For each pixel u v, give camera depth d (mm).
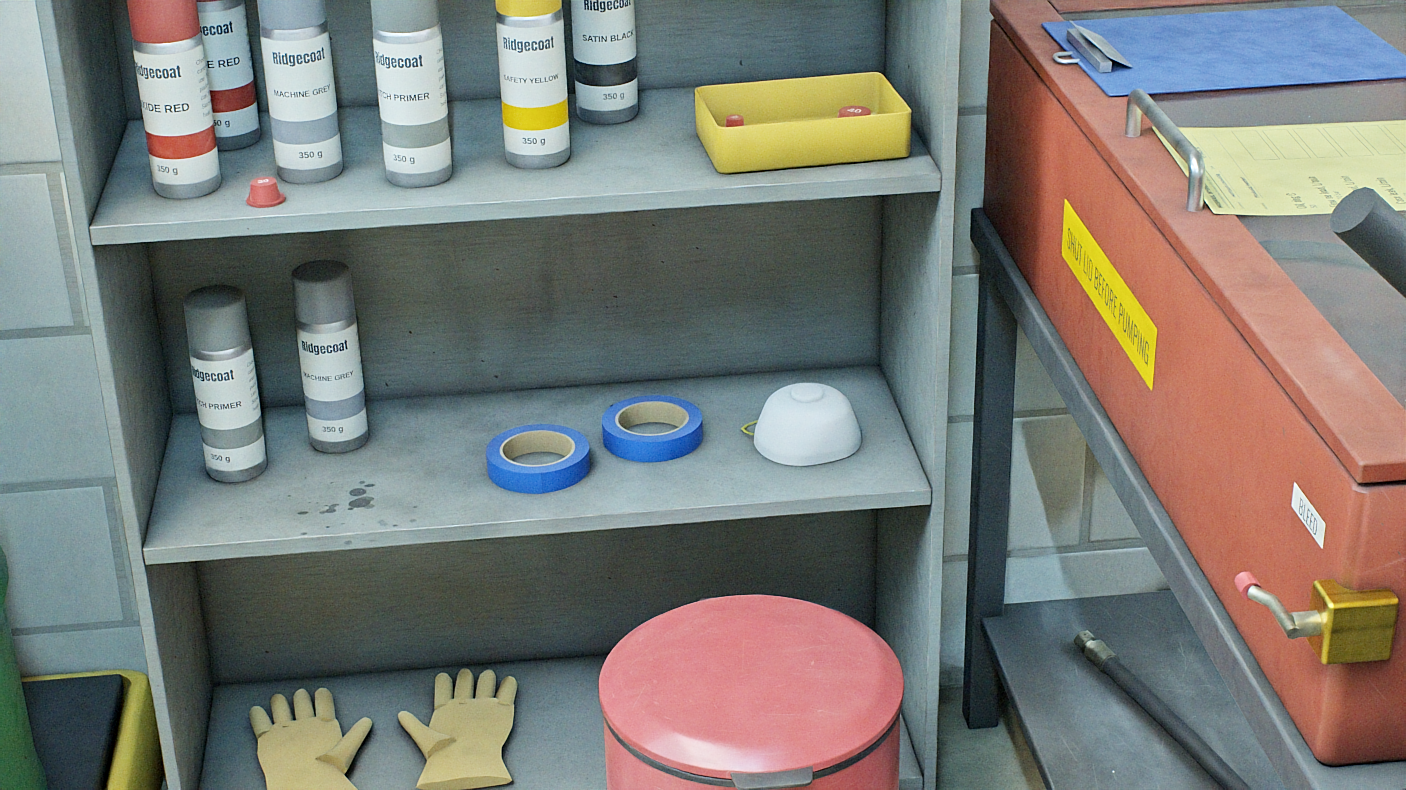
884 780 2087
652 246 2471
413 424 2461
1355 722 1514
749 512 2290
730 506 2284
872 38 2387
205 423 2323
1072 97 2060
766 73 2392
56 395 2505
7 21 2302
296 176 2148
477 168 2179
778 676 2071
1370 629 1460
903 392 2429
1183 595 1782
